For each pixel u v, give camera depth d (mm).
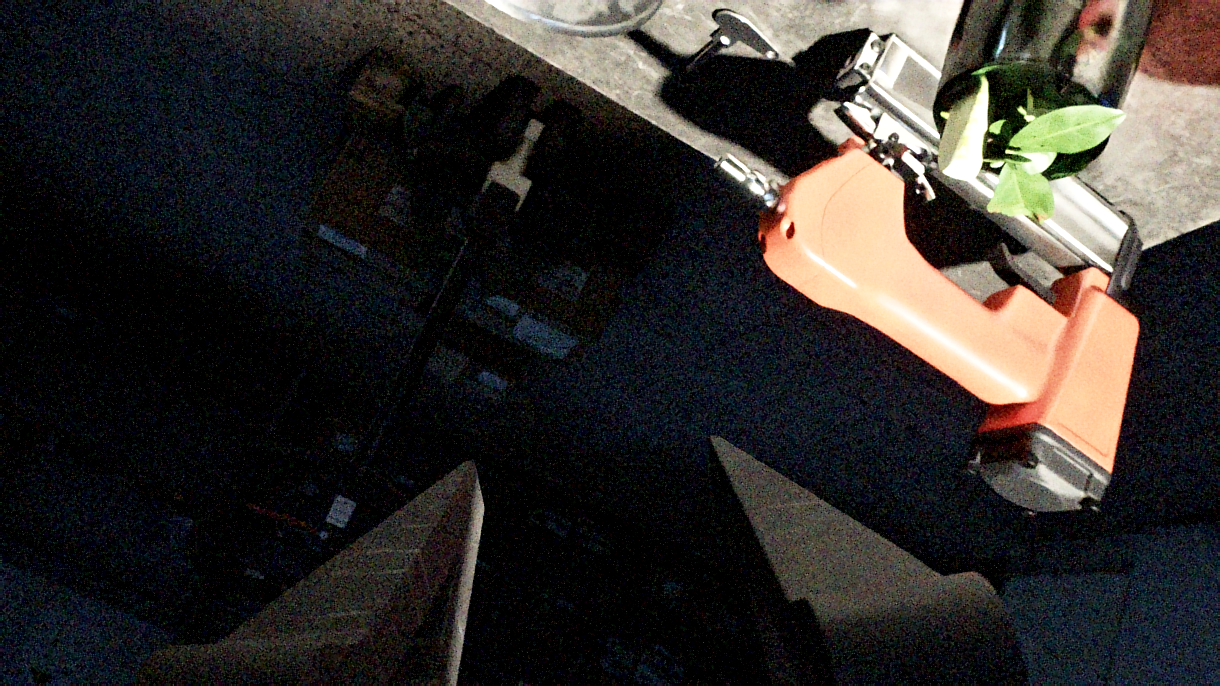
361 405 5877
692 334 3220
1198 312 2116
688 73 661
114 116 3499
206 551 5653
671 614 6463
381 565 147
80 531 5520
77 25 2984
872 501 3955
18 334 5549
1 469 5329
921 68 563
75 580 5465
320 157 3135
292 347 5397
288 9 2456
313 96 2801
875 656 107
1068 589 3312
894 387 2990
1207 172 561
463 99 2507
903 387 2966
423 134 2415
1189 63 502
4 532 5407
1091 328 560
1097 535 3378
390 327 4404
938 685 106
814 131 663
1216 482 2734
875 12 552
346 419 5844
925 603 110
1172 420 2539
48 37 3138
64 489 5537
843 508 4171
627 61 675
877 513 4059
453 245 2382
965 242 706
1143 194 596
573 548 6352
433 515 161
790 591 127
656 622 6422
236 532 5763
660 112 711
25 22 3107
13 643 5317
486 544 6189
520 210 2367
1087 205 590
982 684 106
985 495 3451
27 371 5598
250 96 2953
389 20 2329
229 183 3635
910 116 554
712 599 6152
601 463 5029
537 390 4379
